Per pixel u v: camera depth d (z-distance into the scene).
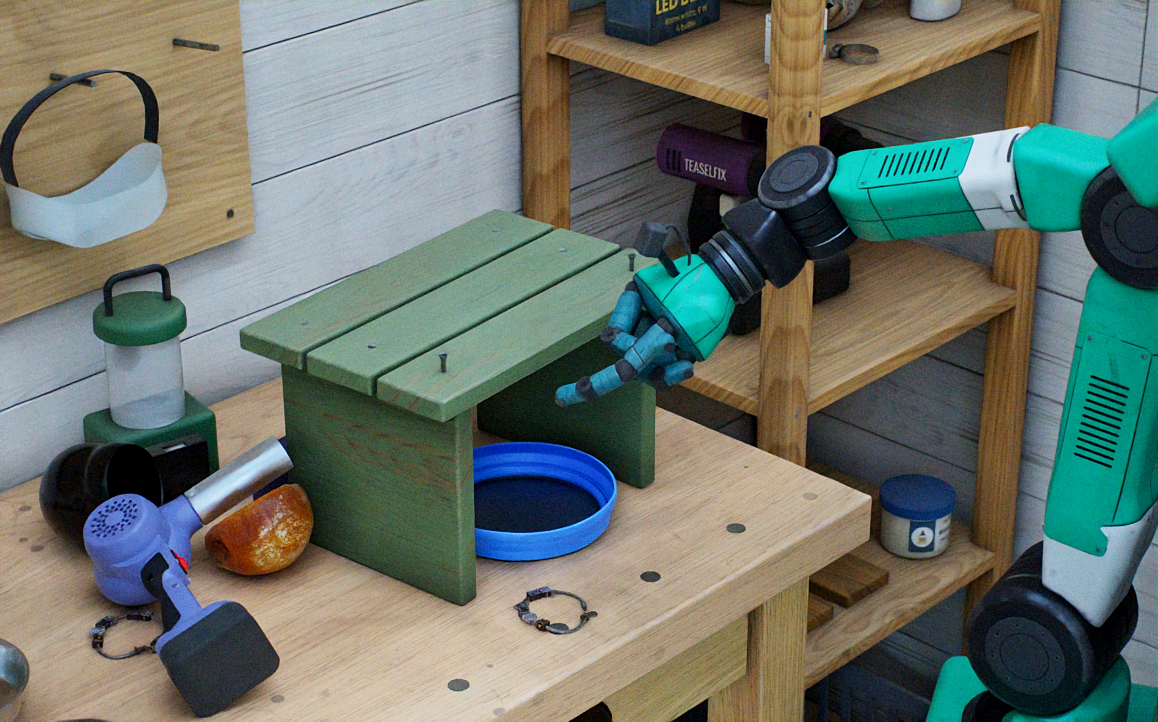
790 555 2.151
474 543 2.034
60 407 2.267
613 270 2.165
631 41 2.531
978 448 2.882
